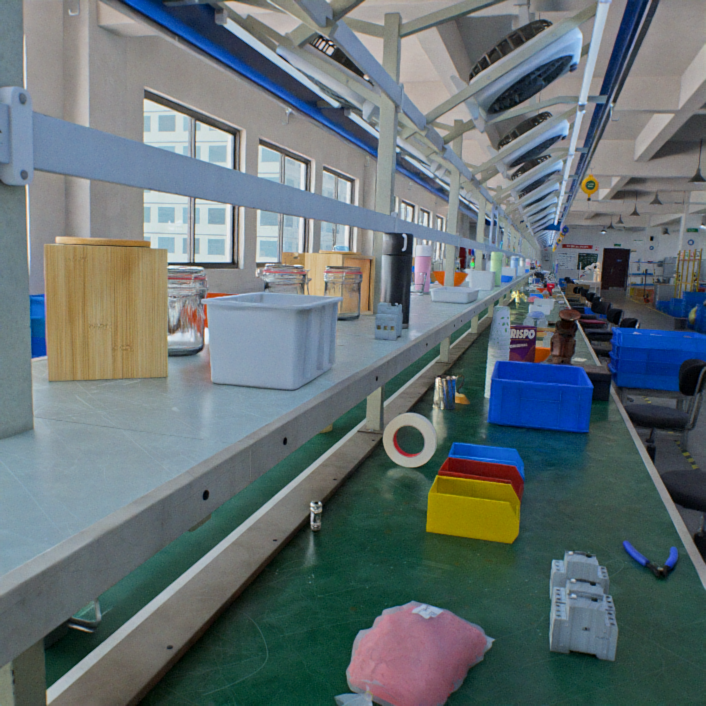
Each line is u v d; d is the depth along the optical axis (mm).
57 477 445
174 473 464
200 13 2039
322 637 855
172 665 780
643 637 881
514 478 1372
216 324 760
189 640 817
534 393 1960
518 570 1064
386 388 2488
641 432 4593
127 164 633
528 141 3209
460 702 738
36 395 679
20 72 510
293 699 732
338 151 11788
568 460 1673
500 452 1501
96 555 353
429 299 2507
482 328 4690
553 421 1957
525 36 2114
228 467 501
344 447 1666
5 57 495
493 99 2069
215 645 826
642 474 1582
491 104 2112
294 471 1503
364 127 3509
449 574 1042
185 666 781
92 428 567
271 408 669
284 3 1138
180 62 6669
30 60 4761
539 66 1985
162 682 749
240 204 873
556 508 1341
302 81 2610
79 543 345
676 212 20055
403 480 1474
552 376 2289
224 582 962
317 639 850
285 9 1139
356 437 1762
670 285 19994
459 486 1280
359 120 3371
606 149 12276
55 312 742
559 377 2283
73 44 5037
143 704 711
